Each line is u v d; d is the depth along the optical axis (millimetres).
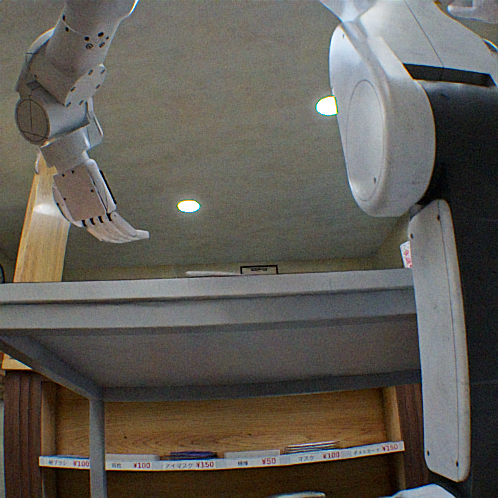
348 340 883
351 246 4057
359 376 1262
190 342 820
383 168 425
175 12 1834
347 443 1605
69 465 1371
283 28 1953
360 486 1537
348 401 1671
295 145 2743
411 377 1264
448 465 392
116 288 610
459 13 712
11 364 1475
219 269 4180
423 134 404
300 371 1138
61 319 598
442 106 420
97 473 1119
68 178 681
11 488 1317
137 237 745
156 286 614
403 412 1493
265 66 2163
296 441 1605
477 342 386
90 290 607
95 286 610
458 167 423
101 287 610
